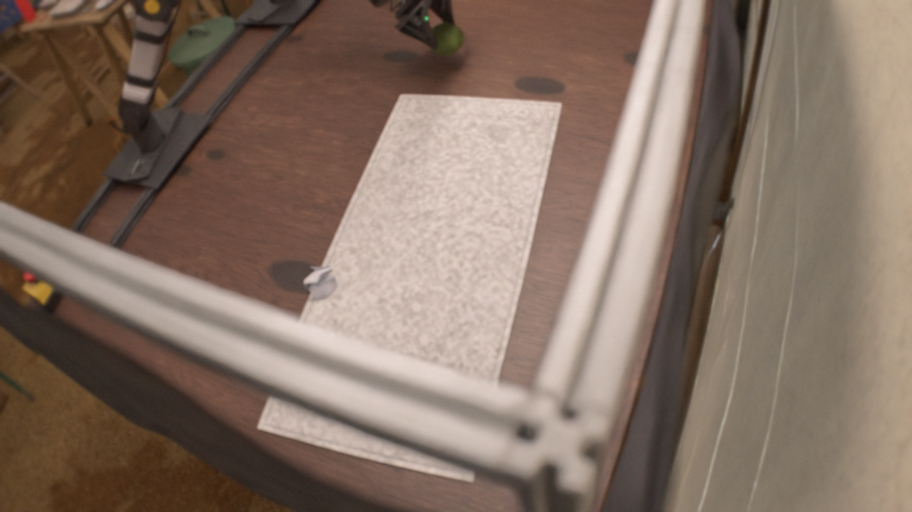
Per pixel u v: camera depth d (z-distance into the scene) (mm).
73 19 1940
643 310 149
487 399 141
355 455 720
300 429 747
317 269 882
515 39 1147
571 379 142
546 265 836
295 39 1290
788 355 513
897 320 255
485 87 1073
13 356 1962
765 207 923
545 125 987
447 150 989
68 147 2718
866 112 389
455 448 135
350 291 859
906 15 291
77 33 3654
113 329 897
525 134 982
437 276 850
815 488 309
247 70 1217
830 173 496
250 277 909
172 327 168
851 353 325
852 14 438
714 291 1589
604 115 986
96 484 1600
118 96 2569
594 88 1029
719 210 1820
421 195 941
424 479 691
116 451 1663
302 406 162
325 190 988
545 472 138
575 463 129
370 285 859
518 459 131
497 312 802
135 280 183
